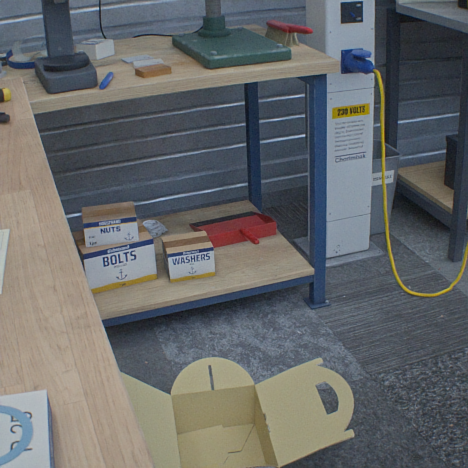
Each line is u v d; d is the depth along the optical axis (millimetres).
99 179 2733
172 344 2176
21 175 983
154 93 1819
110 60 2074
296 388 1700
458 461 1664
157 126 2722
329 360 2069
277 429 1612
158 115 2707
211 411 1791
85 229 2130
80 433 511
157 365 2084
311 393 1666
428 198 2661
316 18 2258
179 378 1764
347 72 2291
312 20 2289
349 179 2473
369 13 2235
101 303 2134
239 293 2216
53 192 921
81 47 2102
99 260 2150
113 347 2172
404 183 2798
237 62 1910
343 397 1619
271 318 2282
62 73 1768
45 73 1783
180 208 2898
